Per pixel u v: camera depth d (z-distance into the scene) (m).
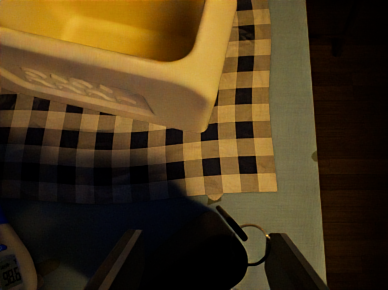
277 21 0.226
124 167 0.206
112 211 0.201
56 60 0.110
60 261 0.196
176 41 0.165
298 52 0.222
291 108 0.214
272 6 0.229
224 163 0.206
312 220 0.201
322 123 1.135
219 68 0.115
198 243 0.110
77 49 0.102
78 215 0.201
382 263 1.047
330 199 1.085
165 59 0.165
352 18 1.044
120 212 0.201
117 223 0.200
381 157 1.113
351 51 1.187
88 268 0.195
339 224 1.069
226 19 0.115
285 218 0.201
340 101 1.151
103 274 0.080
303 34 0.226
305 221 0.201
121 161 0.206
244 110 0.213
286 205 0.202
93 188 0.203
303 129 0.212
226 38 0.118
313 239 0.199
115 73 0.109
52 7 0.147
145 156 0.207
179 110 0.145
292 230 0.200
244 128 0.211
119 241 0.102
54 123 0.211
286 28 0.225
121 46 0.166
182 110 0.144
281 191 0.204
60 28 0.159
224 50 0.118
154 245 0.198
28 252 0.192
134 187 0.203
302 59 0.221
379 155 1.114
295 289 0.076
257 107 0.214
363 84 1.163
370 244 1.058
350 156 1.113
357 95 1.155
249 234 0.199
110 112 0.200
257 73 0.218
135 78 0.109
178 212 0.201
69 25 0.165
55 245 0.197
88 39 0.166
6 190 0.203
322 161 1.109
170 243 0.162
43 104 0.214
